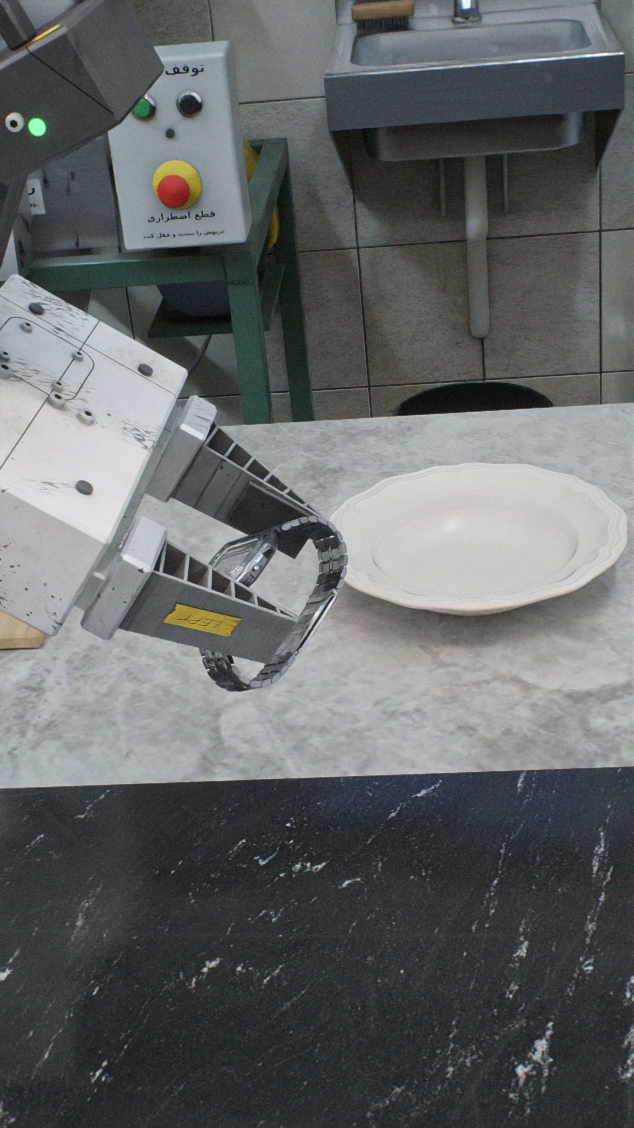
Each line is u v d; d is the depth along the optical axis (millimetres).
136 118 1837
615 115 2149
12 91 464
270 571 959
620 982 629
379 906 681
